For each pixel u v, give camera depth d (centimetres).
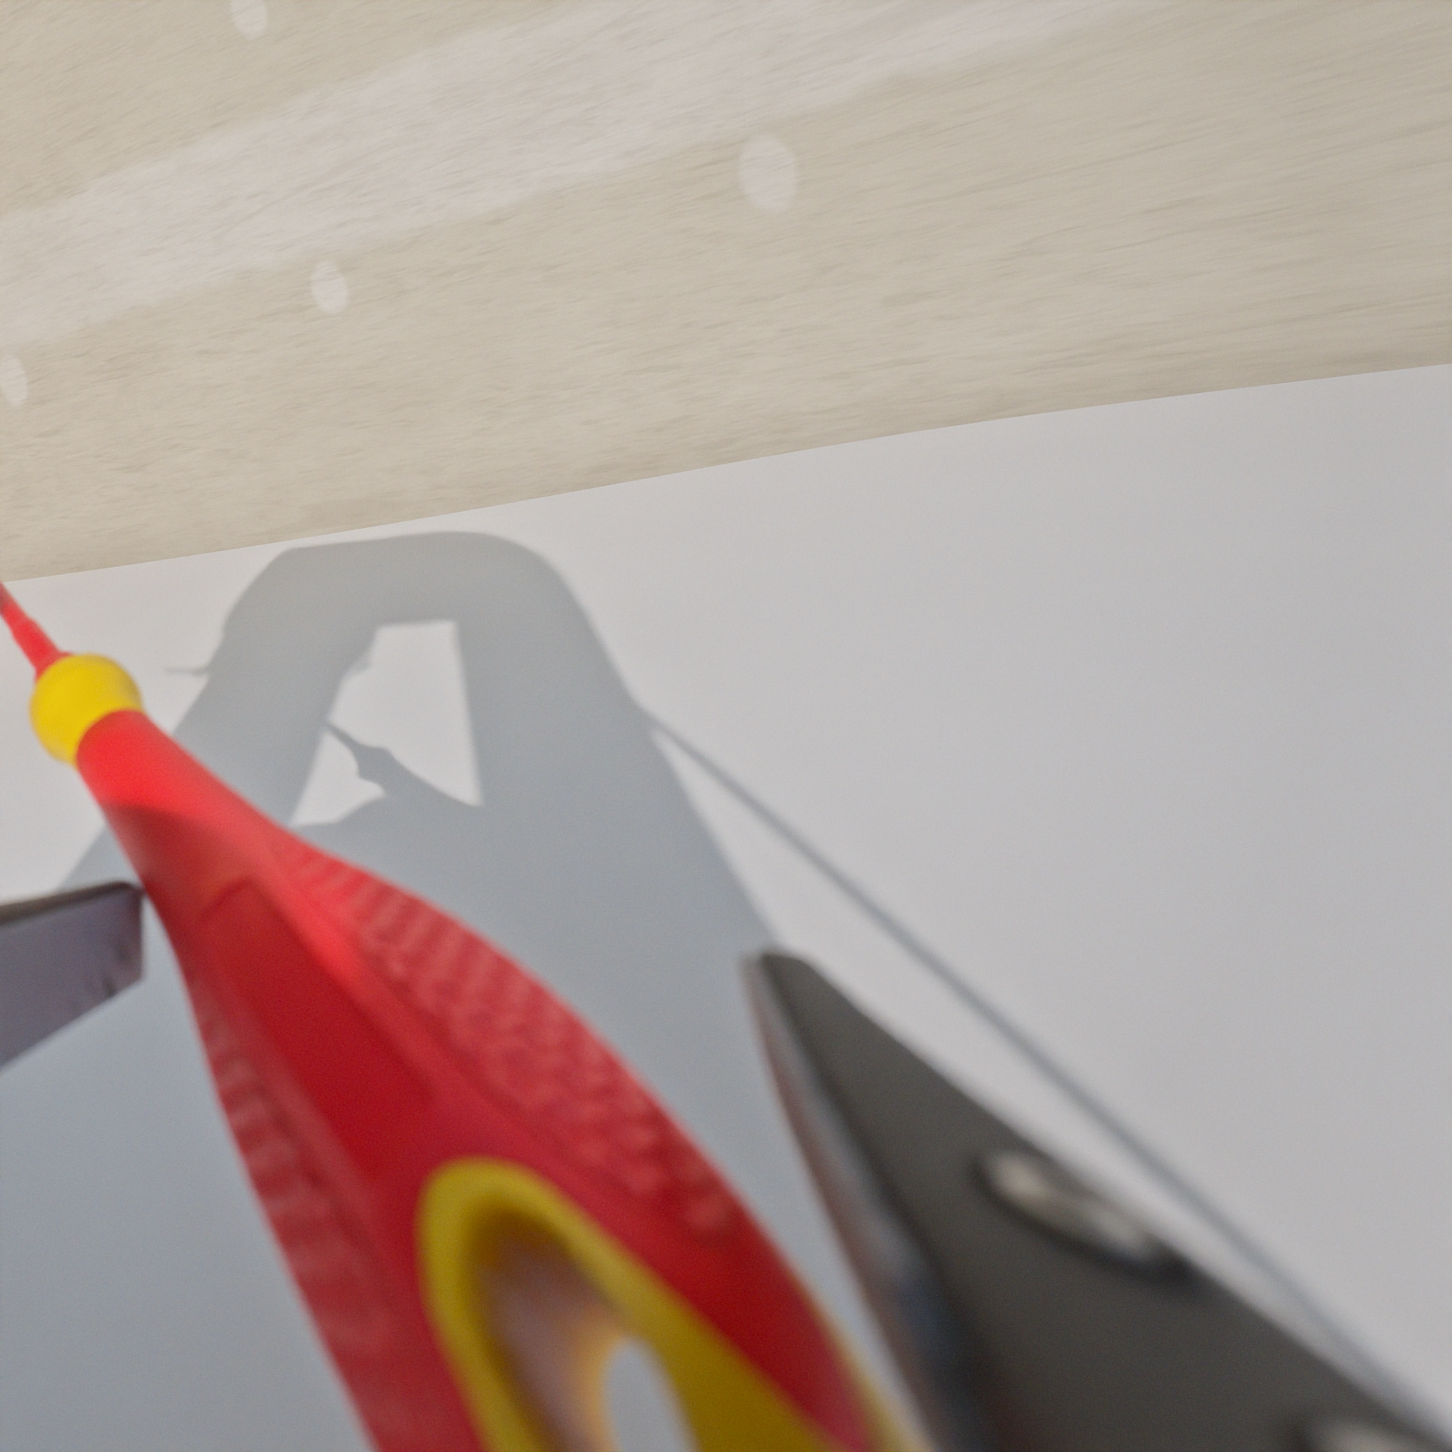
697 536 48.8
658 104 64.2
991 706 25.9
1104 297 54.2
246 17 79.3
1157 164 52.4
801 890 20.8
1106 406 51.3
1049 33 53.3
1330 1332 12.9
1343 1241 13.7
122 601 74.3
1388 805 20.6
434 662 43.2
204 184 84.8
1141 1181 14.4
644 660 35.9
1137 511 36.7
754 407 64.9
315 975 5.3
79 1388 14.4
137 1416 13.9
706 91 62.4
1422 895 18.5
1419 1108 15.2
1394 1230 13.8
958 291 57.3
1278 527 33.3
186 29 82.4
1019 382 56.7
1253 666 25.7
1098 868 19.8
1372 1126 15.0
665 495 58.9
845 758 25.2
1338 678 24.8
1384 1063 15.8
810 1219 14.3
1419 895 18.5
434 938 5.8
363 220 78.0
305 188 80.0
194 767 9.2
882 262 59.0
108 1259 16.3
